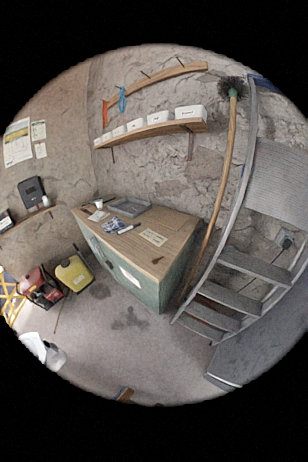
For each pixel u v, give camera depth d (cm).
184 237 44.8
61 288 91.4
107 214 63.2
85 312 76.0
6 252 42.0
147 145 58.5
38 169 58.6
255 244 48.3
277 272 26.2
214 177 47.5
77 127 71.3
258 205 27.2
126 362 44.4
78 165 92.5
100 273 118.2
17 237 54.0
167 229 49.9
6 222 36.6
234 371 17.1
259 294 57.8
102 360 41.7
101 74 34.1
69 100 45.5
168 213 62.1
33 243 71.0
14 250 51.1
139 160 67.9
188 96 31.0
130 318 78.4
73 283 83.8
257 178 25.3
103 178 105.4
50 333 44.4
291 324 12.1
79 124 70.9
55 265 97.9
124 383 26.9
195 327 57.5
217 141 37.8
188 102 32.9
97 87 45.8
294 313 14.2
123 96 39.0
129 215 58.1
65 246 106.9
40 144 49.3
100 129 72.2
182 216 59.0
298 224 19.2
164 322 76.3
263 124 21.5
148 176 71.2
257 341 23.1
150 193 77.8
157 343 60.5
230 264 34.1
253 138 20.7
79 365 30.3
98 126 71.9
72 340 48.8
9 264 44.4
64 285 95.7
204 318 48.4
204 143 41.2
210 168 46.4
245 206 29.9
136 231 48.6
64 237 103.9
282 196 21.5
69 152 78.0
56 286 80.5
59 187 84.0
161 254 37.0
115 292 99.6
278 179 21.1
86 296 90.7
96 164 102.5
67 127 62.8
